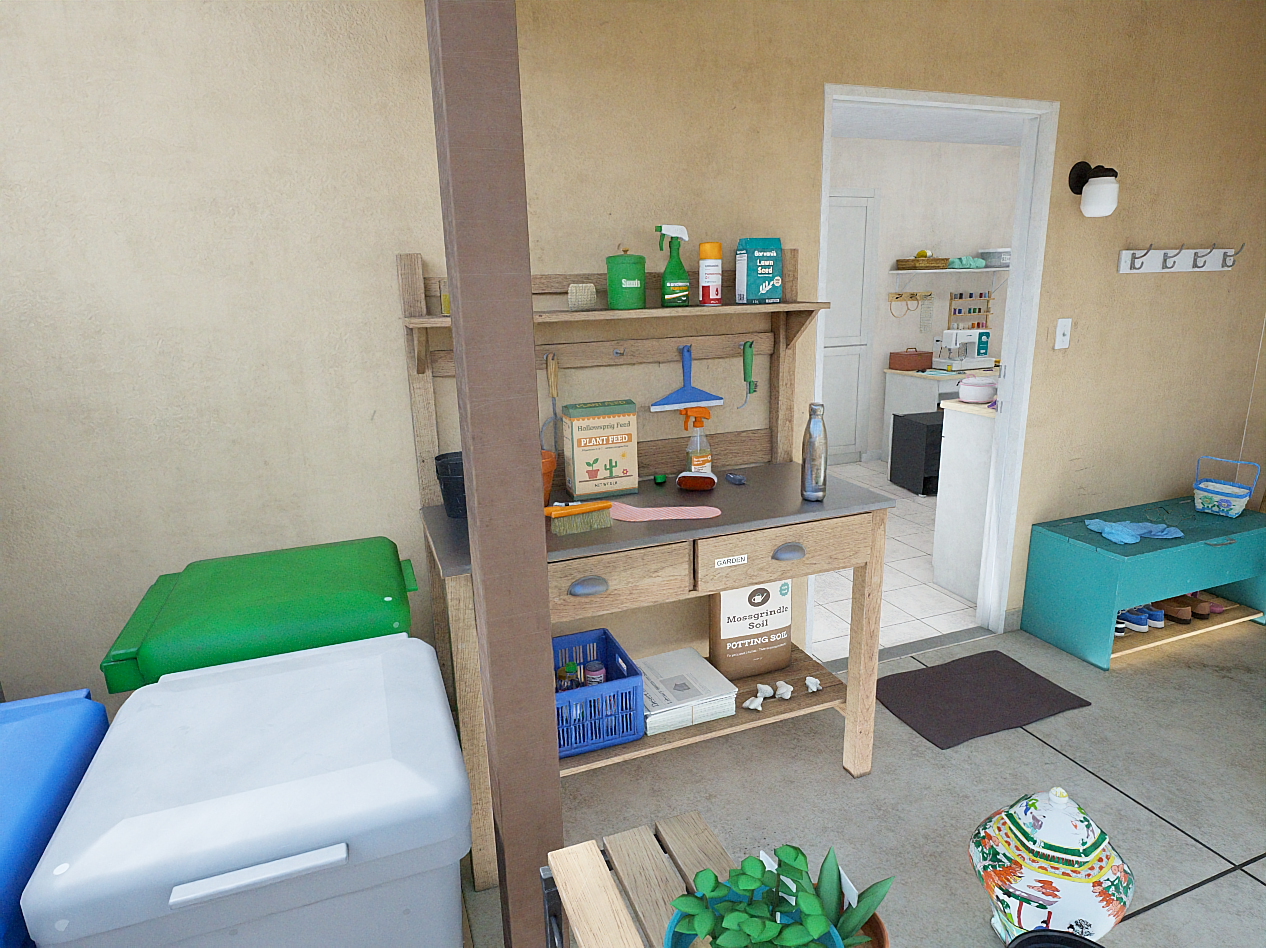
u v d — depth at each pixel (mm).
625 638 2475
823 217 2382
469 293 880
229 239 1821
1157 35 2699
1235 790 2141
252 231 1834
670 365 2311
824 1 2222
